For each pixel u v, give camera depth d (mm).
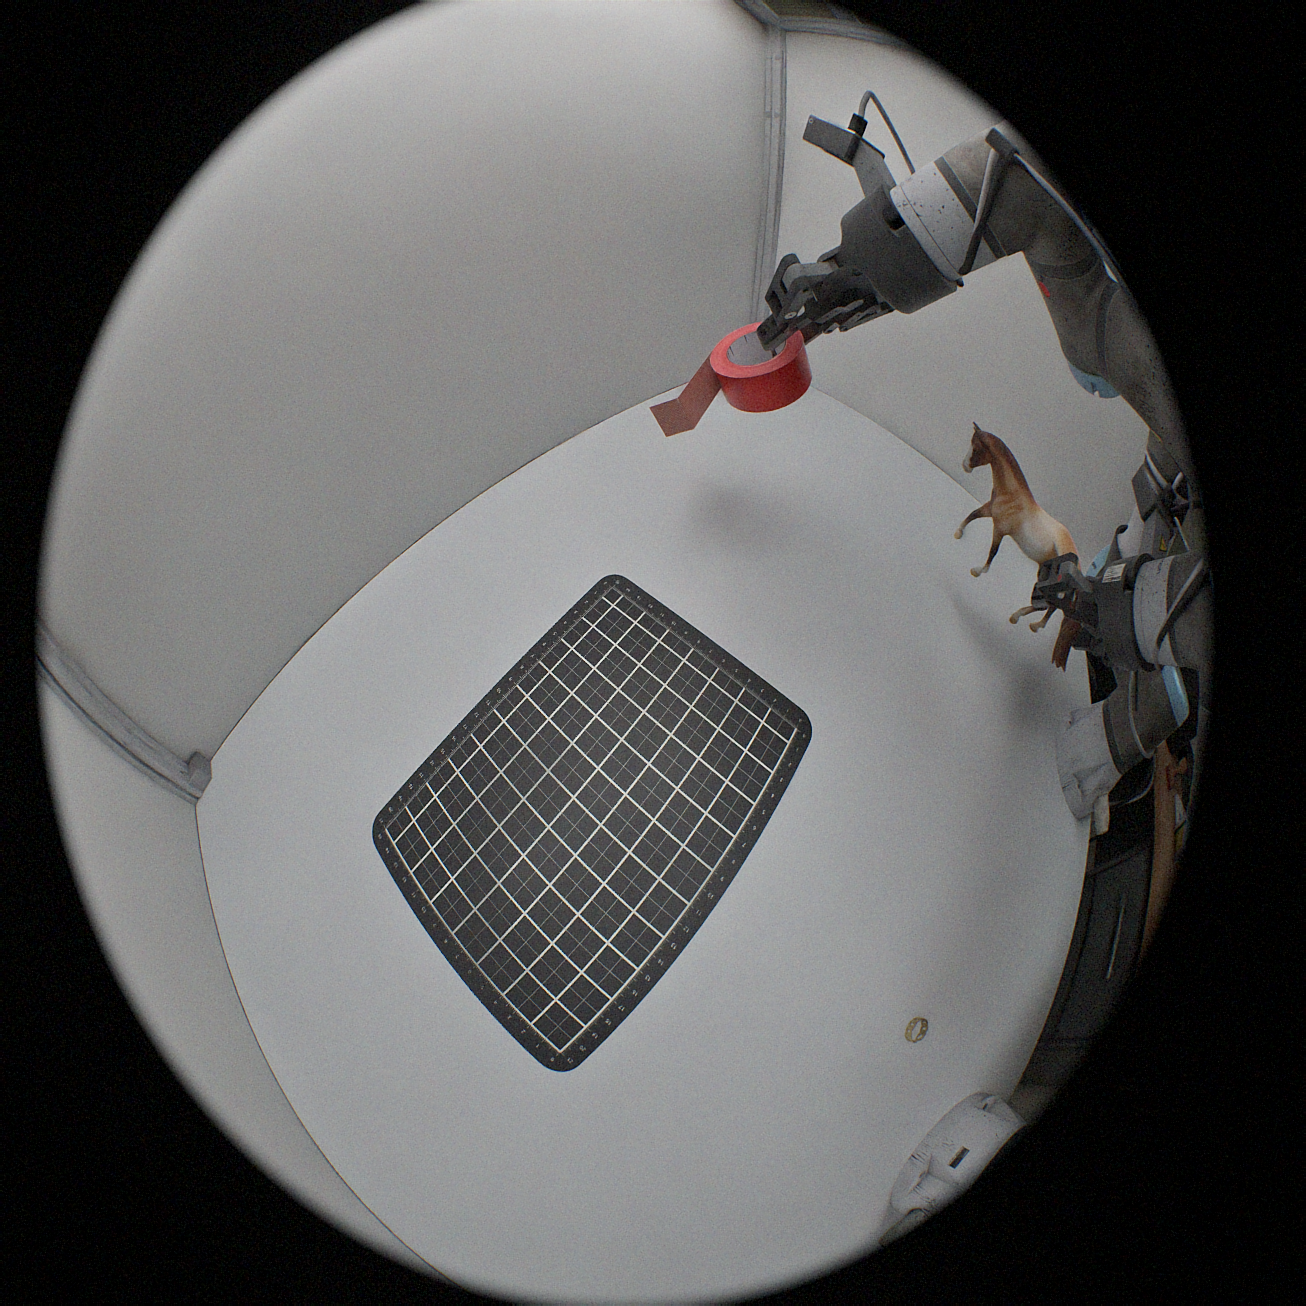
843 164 248
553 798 242
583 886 212
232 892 164
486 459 402
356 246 151
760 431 493
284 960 148
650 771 251
